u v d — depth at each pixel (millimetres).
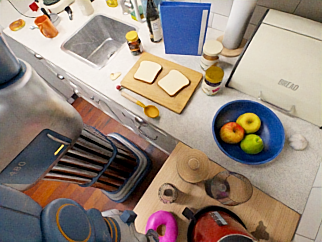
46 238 132
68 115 494
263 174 520
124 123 1454
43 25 866
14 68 376
